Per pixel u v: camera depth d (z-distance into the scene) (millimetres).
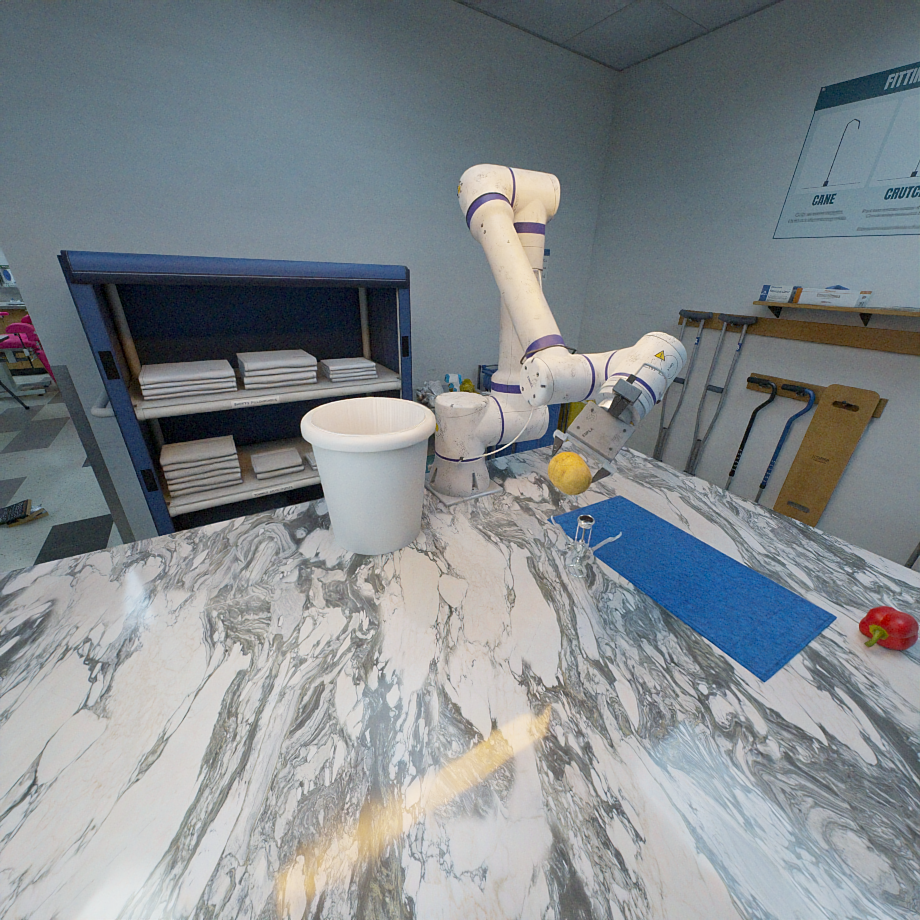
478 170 970
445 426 1163
